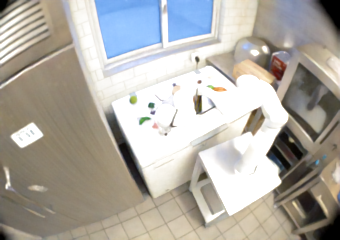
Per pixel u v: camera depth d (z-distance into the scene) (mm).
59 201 879
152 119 1239
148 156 1064
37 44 331
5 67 306
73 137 619
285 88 1056
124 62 1407
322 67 714
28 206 754
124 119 1248
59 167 686
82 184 869
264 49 1447
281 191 1482
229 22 1499
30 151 538
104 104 1518
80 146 671
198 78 1502
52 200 835
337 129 702
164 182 1453
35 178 645
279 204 1425
